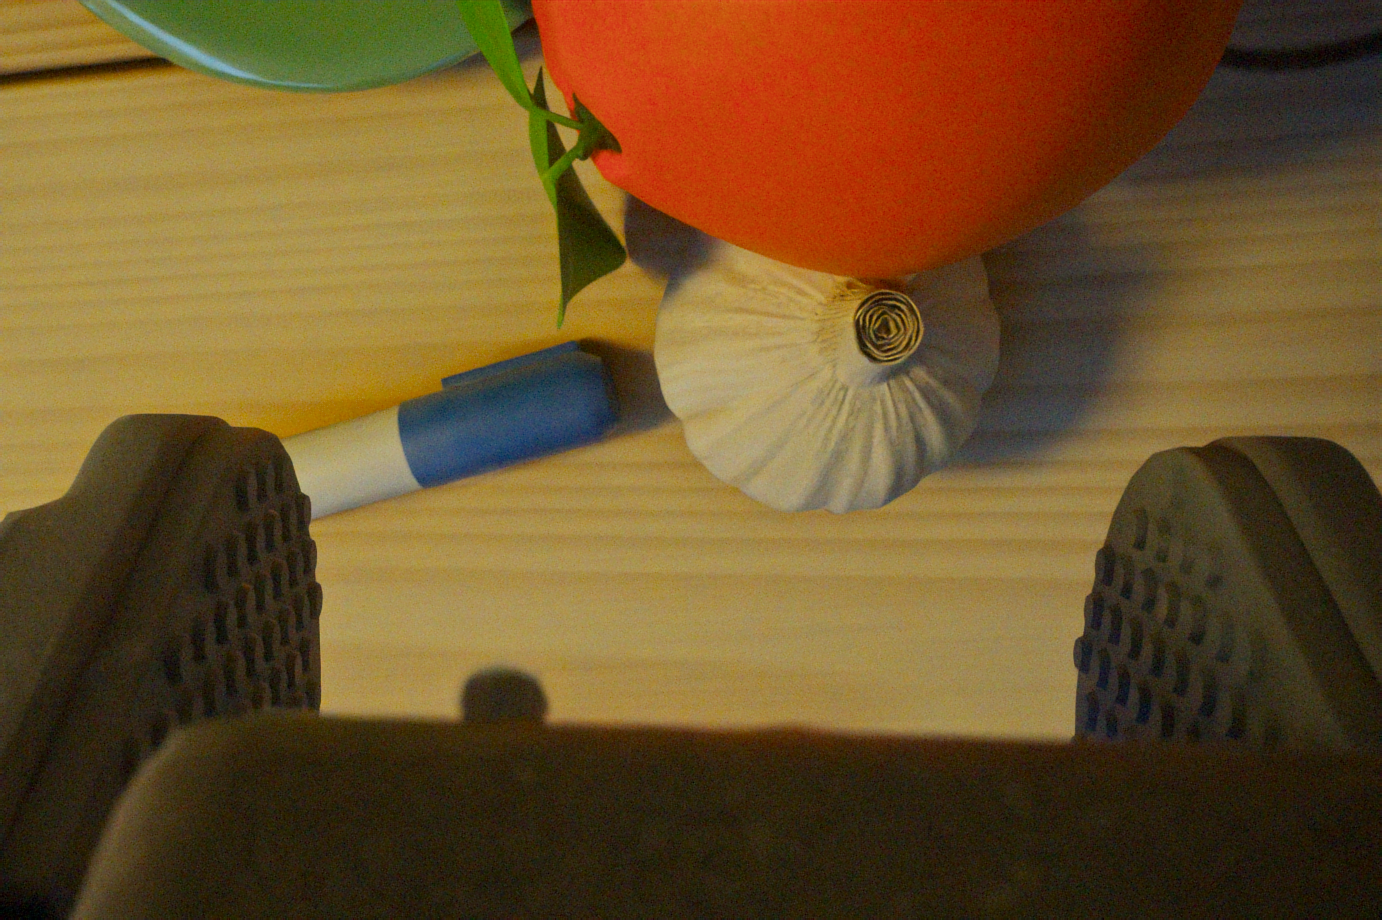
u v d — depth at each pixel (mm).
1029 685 314
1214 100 267
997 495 299
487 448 290
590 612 320
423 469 294
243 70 266
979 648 312
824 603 313
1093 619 115
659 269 290
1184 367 285
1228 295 279
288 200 294
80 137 295
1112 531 113
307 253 298
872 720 322
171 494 95
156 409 315
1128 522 107
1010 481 298
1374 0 258
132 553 89
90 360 312
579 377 284
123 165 296
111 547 89
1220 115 268
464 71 281
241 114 289
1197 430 289
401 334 302
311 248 297
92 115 293
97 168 297
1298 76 264
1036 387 290
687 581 315
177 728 85
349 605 327
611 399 290
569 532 314
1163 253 278
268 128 289
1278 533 88
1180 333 283
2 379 316
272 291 302
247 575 102
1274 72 264
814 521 306
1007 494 299
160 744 83
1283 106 266
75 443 320
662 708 327
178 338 308
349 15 262
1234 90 266
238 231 298
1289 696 81
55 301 308
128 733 79
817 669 319
